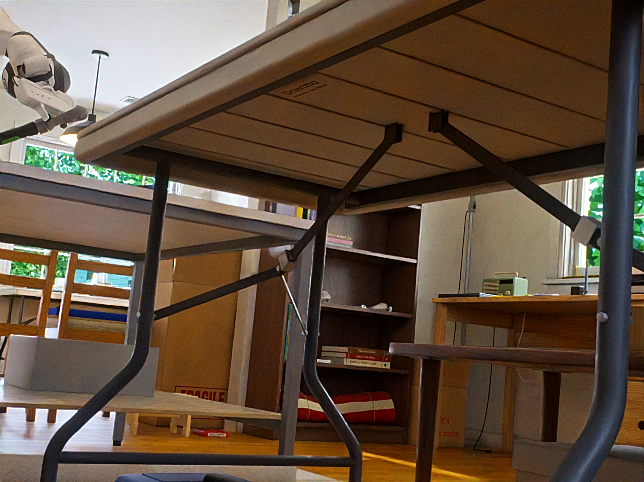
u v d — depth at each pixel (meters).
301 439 4.212
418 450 1.794
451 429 4.596
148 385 2.696
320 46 0.895
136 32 5.874
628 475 1.413
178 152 1.586
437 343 4.484
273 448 3.745
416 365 4.593
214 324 4.502
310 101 1.204
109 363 2.634
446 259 5.183
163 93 1.234
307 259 2.416
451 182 1.547
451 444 4.589
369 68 1.051
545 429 1.990
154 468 1.991
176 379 4.360
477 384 5.049
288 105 1.233
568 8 0.836
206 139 1.471
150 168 1.631
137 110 1.319
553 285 4.666
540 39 0.917
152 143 1.535
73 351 2.577
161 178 1.538
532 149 1.351
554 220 4.724
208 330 4.480
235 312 4.577
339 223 4.739
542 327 4.618
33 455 1.843
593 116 1.160
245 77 1.025
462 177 1.525
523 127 1.238
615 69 0.721
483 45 0.947
